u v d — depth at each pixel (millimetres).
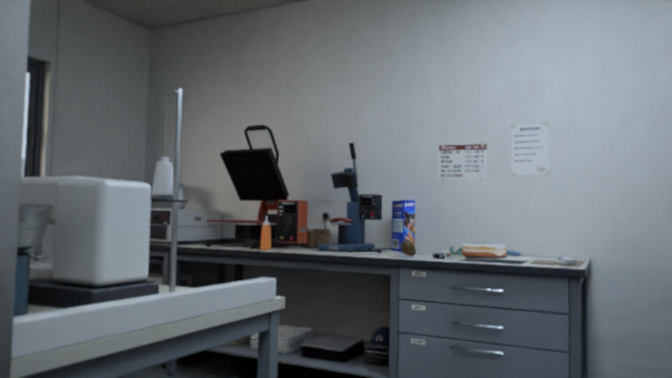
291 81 3960
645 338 2867
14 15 739
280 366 3617
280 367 3593
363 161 3663
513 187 3215
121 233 1275
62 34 3888
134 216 1310
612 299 2947
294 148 3914
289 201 3314
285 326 3494
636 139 2941
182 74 4439
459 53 3410
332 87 3804
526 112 3207
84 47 4050
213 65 4298
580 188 3052
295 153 3908
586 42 3083
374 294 3570
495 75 3301
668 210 2855
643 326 2875
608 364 2937
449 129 3410
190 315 1153
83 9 4045
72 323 900
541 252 3124
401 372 2689
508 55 3274
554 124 3133
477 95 3343
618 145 2979
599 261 2987
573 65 3106
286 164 3937
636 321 2890
